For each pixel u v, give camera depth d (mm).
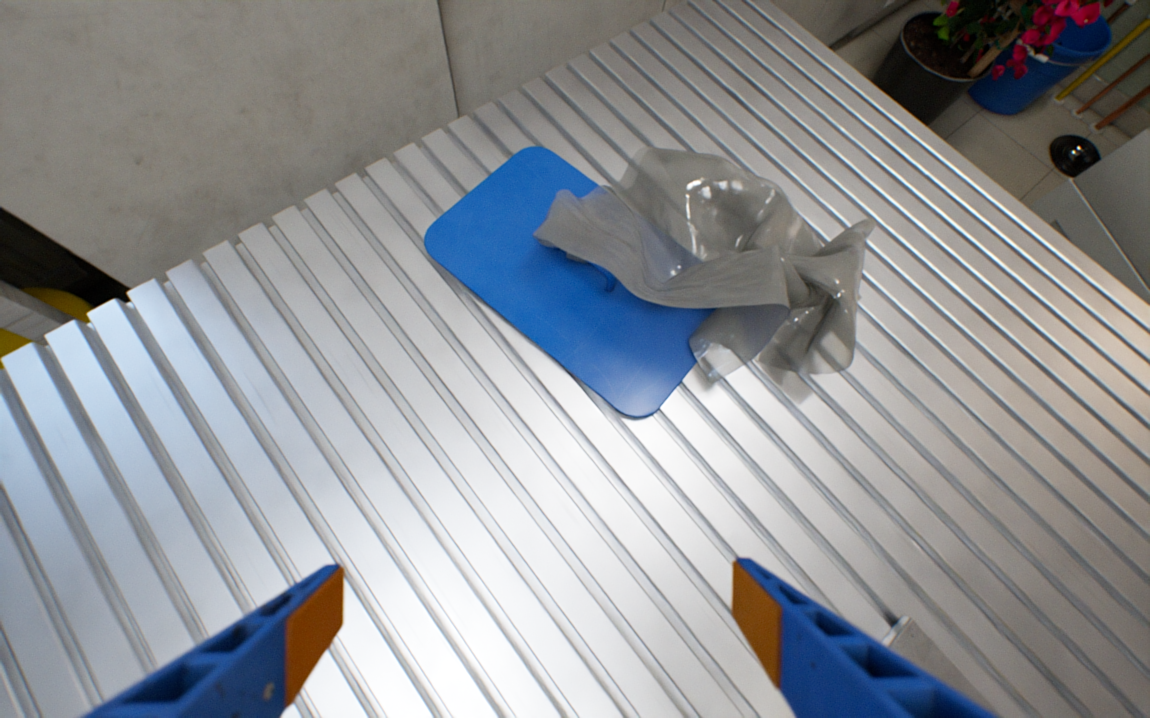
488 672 384
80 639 369
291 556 400
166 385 439
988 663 420
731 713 388
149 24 449
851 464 469
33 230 1000
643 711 384
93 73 450
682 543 430
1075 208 942
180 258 648
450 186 540
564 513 430
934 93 1441
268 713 93
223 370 460
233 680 83
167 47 470
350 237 507
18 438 413
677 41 653
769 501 449
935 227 579
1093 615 441
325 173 692
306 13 524
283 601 107
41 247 1002
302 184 681
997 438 497
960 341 527
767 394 486
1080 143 1707
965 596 436
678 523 436
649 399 464
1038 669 430
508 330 486
